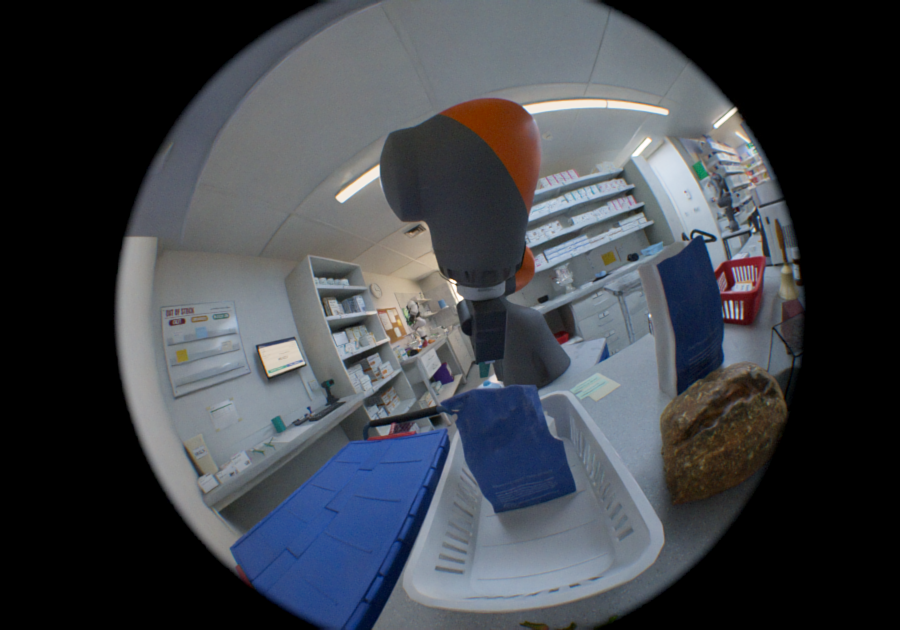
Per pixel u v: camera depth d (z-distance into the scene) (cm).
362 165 98.0
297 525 13.7
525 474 14.8
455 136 11.1
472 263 18.1
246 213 66.8
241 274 90.7
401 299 366.4
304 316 132.8
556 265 192.5
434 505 13.4
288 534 10.3
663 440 10.1
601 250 180.7
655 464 10.1
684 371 14.1
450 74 50.5
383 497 24.1
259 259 110.7
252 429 64.3
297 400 110.5
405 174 12.7
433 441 40.7
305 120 43.6
